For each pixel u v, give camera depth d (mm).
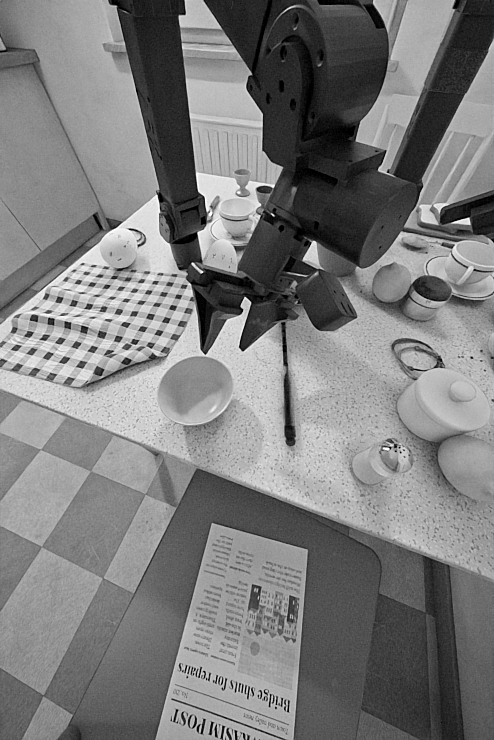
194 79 1129
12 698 669
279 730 374
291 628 433
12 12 1151
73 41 1162
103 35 1112
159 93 294
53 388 370
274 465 313
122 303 465
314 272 205
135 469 991
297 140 168
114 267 531
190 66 1099
